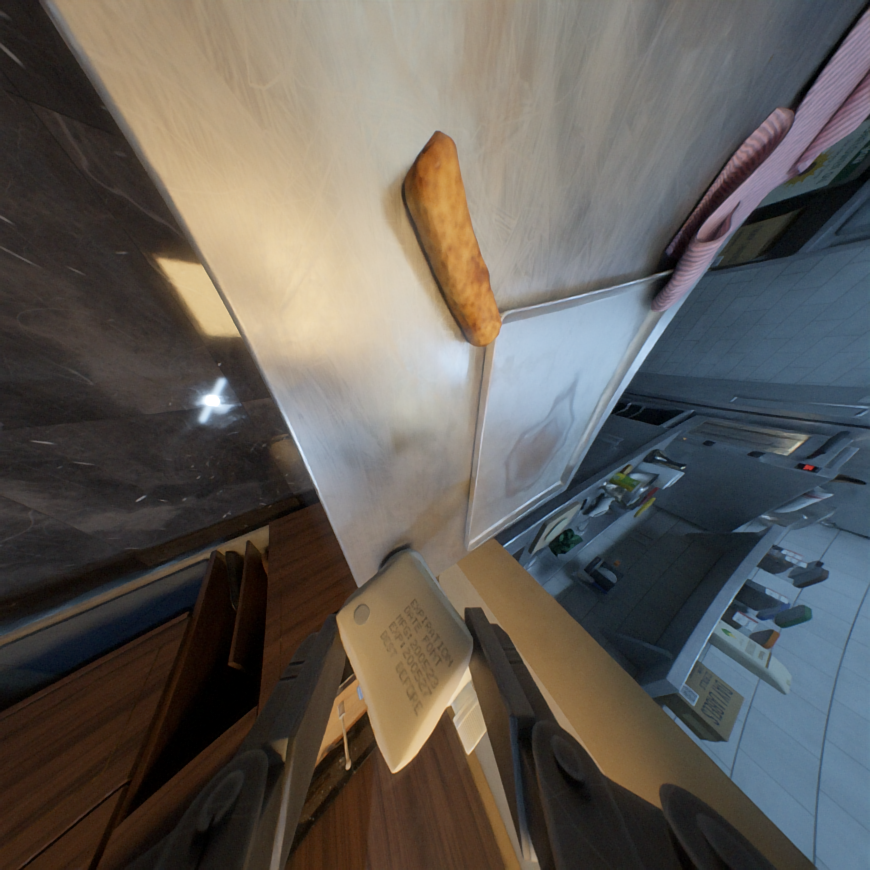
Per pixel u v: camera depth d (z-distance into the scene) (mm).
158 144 91
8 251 619
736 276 2121
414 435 220
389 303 148
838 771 1003
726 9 183
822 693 1137
